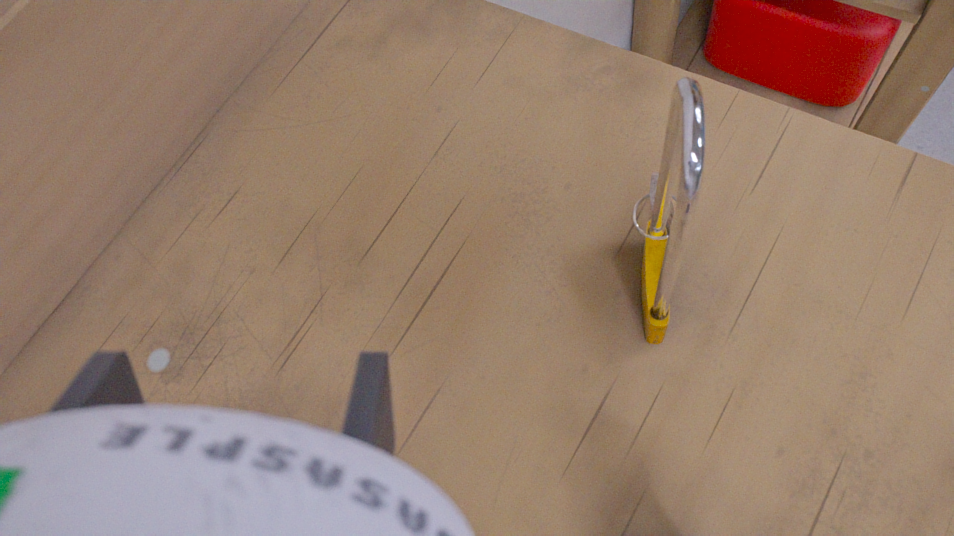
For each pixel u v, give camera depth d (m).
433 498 0.074
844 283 0.299
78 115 0.321
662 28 1.062
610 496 0.279
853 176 0.318
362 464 0.071
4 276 0.324
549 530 0.278
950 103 1.304
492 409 0.301
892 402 0.276
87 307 0.357
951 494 0.260
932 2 0.790
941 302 0.289
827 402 0.280
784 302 0.300
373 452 0.075
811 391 0.283
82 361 0.344
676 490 0.276
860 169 0.319
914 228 0.303
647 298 0.283
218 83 0.385
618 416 0.291
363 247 0.344
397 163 0.362
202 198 0.373
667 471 0.280
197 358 0.334
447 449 0.297
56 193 0.329
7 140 0.297
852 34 1.073
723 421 0.284
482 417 0.301
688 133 0.183
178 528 0.057
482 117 0.365
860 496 0.265
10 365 0.350
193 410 0.072
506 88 0.370
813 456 0.273
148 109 0.353
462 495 0.289
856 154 0.322
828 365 0.286
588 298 0.315
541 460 0.289
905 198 0.310
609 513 0.277
